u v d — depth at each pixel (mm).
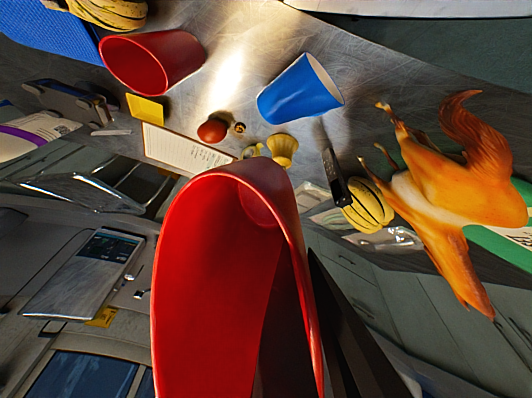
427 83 209
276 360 52
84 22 258
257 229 160
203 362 96
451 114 164
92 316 1130
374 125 263
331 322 77
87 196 929
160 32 191
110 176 1673
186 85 300
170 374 92
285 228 78
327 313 79
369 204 291
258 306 110
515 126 224
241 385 90
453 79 202
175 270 110
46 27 271
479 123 150
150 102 346
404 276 1451
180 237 116
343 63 213
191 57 210
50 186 883
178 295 106
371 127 267
